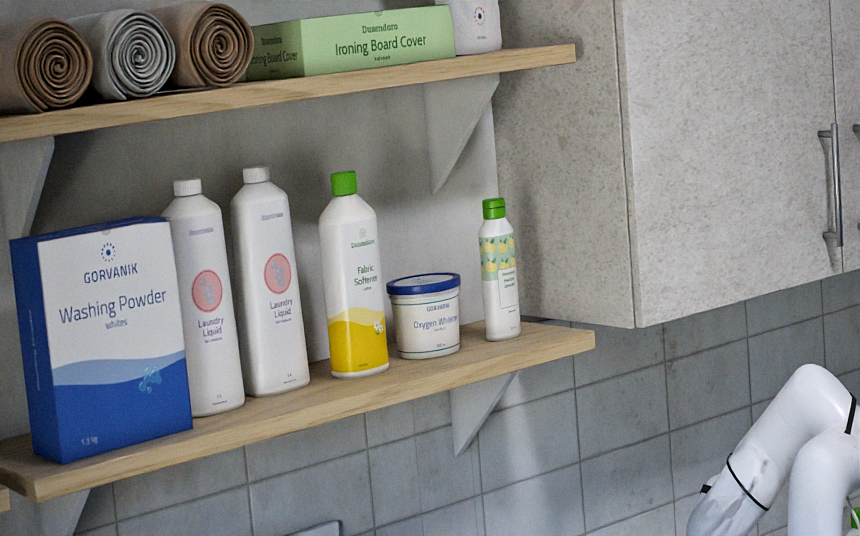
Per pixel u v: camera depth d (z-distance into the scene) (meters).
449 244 2.442
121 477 1.870
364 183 2.343
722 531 2.318
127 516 2.137
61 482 1.825
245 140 2.220
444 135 2.366
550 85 2.353
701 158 2.316
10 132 1.763
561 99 2.338
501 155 2.473
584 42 2.279
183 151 2.163
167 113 1.878
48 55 1.806
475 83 2.287
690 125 2.298
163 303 1.936
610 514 2.667
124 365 1.907
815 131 2.461
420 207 2.406
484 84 2.270
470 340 2.334
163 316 1.937
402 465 2.406
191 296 2.012
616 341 2.652
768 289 2.418
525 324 2.409
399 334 2.251
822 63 2.462
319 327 2.311
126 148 2.112
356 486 2.358
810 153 2.457
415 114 2.390
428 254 2.420
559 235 2.386
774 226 2.417
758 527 2.888
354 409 2.062
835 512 2.144
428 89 2.382
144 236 1.915
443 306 2.232
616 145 2.255
